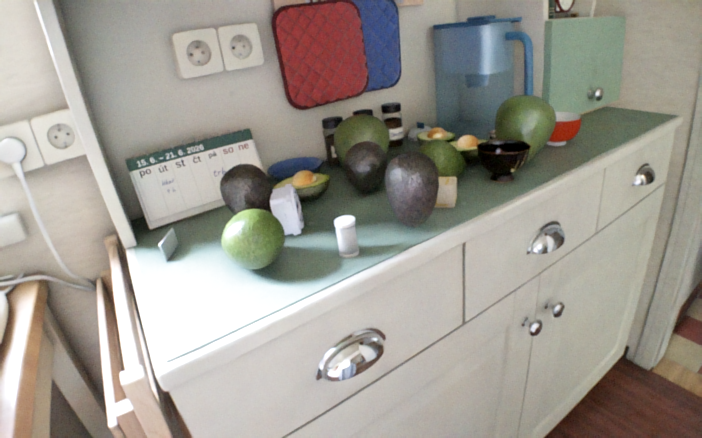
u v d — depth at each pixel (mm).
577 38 809
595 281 862
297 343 424
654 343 1195
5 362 413
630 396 1164
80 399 673
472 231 514
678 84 922
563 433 1097
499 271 608
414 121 960
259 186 519
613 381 1229
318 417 480
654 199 943
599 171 707
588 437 1069
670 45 905
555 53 778
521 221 601
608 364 1154
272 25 669
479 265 572
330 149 786
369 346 462
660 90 966
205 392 377
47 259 624
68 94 433
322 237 524
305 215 597
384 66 830
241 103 717
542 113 613
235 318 388
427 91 955
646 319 1202
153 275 485
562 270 739
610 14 1003
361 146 591
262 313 391
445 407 649
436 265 517
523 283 665
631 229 902
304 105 746
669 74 933
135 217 672
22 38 515
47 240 559
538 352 794
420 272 503
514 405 814
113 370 449
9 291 557
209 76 672
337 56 751
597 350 1038
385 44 814
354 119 665
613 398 1171
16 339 453
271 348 406
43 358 550
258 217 425
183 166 629
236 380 393
